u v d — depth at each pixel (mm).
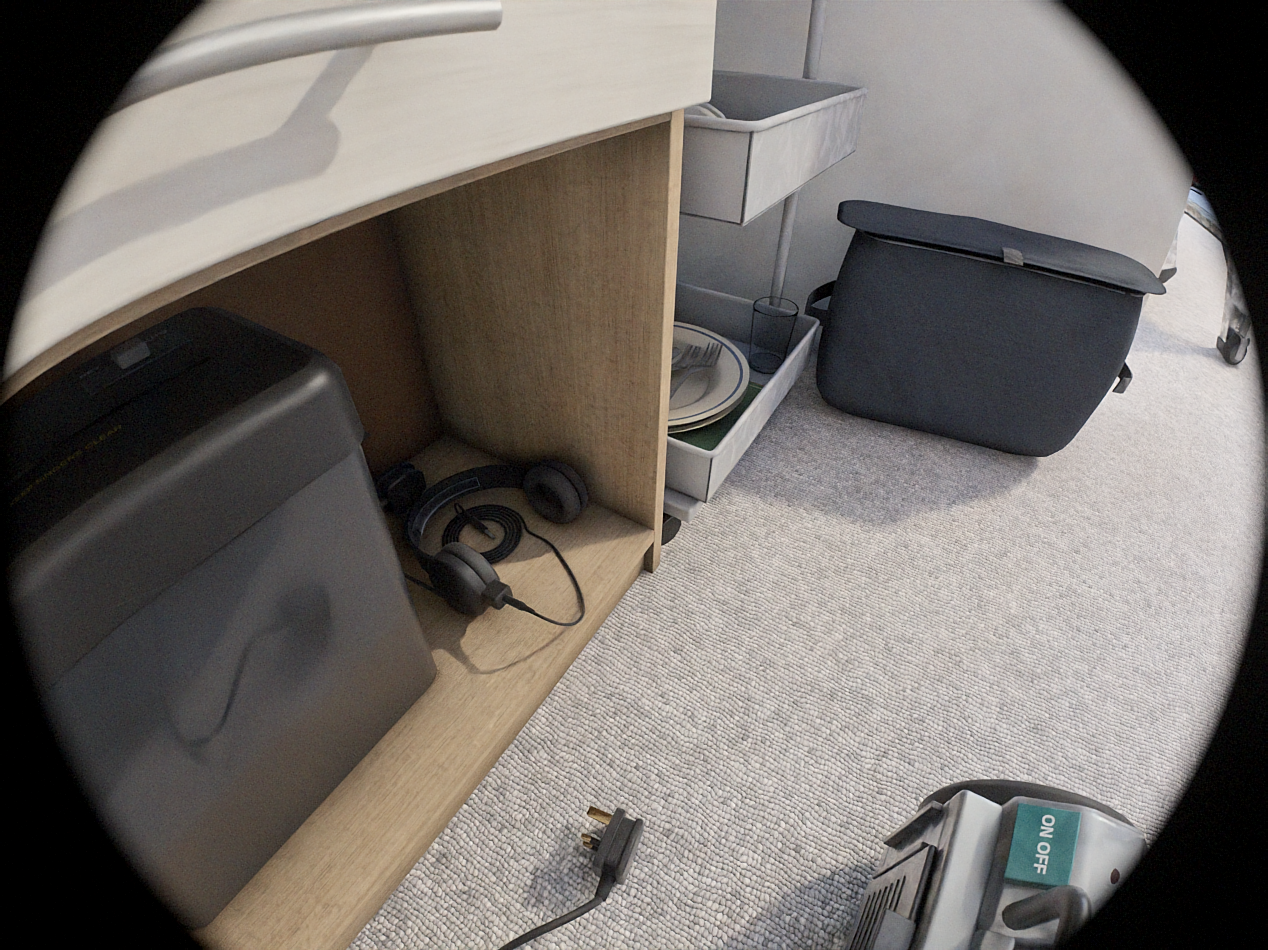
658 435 508
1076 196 700
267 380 253
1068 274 716
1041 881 232
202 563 239
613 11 227
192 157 121
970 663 558
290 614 297
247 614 271
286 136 139
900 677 550
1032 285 632
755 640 585
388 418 631
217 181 129
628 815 458
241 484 240
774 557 668
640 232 396
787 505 733
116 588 202
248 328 294
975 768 477
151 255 122
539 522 605
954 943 236
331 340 532
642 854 435
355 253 519
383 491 595
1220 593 604
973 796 291
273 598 283
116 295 118
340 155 155
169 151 115
